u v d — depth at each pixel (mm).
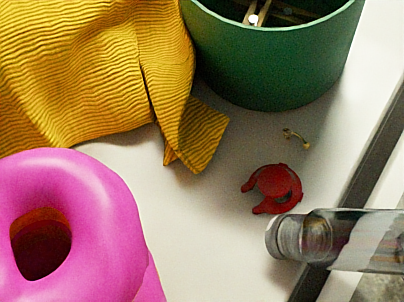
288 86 576
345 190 586
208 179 588
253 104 599
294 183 577
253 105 600
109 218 451
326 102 611
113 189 459
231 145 599
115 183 463
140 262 454
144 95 592
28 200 458
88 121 596
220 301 553
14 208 457
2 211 455
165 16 630
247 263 563
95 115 594
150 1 631
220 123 593
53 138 571
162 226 575
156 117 603
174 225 575
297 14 628
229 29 524
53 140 571
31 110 562
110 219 451
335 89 615
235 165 592
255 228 573
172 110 573
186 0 535
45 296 436
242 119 607
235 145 599
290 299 563
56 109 581
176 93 574
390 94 613
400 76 619
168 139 579
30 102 562
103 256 444
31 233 506
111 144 601
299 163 592
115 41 586
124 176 591
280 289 555
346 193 595
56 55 561
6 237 451
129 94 587
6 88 557
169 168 593
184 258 565
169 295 555
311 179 587
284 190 570
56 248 530
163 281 559
